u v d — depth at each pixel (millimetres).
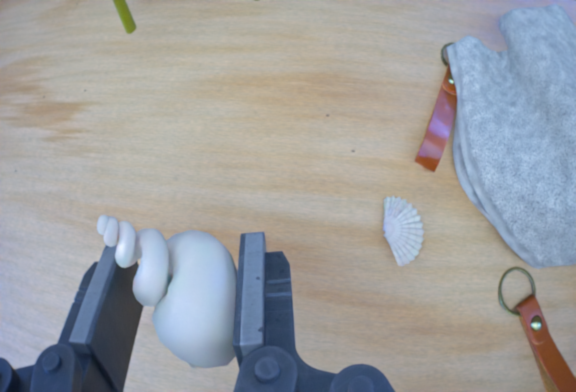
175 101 328
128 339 103
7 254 292
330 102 317
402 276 269
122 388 93
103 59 352
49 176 314
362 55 330
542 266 253
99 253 288
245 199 295
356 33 339
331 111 314
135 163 311
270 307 93
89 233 294
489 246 270
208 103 324
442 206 283
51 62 359
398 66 325
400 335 256
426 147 273
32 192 310
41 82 351
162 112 325
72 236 294
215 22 354
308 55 333
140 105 329
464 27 336
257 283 94
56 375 71
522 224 242
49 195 308
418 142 301
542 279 258
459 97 295
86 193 306
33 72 358
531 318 242
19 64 365
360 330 259
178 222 293
